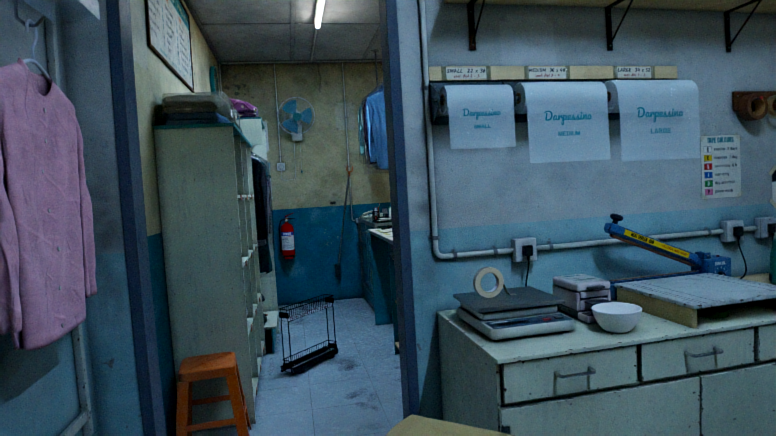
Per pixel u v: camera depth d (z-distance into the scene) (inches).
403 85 70.97
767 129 83.34
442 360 72.15
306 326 189.95
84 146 63.36
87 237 55.41
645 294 64.59
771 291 60.24
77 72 62.81
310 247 230.33
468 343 60.39
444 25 71.74
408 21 70.71
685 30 79.42
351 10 164.31
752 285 64.07
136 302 65.21
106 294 64.63
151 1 106.69
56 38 58.36
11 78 41.00
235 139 122.39
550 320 58.84
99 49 63.19
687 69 79.77
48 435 51.85
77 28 62.56
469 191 73.52
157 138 103.79
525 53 74.28
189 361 100.04
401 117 70.91
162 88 113.83
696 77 80.16
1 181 38.37
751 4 77.34
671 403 55.93
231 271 107.83
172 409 102.63
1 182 38.37
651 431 55.58
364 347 160.37
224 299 107.79
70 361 58.61
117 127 63.85
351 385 129.31
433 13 71.35
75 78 62.79
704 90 80.56
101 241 64.25
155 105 106.71
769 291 60.31
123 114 63.92
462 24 72.24
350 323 190.70
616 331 57.00
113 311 64.88
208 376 94.41
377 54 220.49
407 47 70.85
